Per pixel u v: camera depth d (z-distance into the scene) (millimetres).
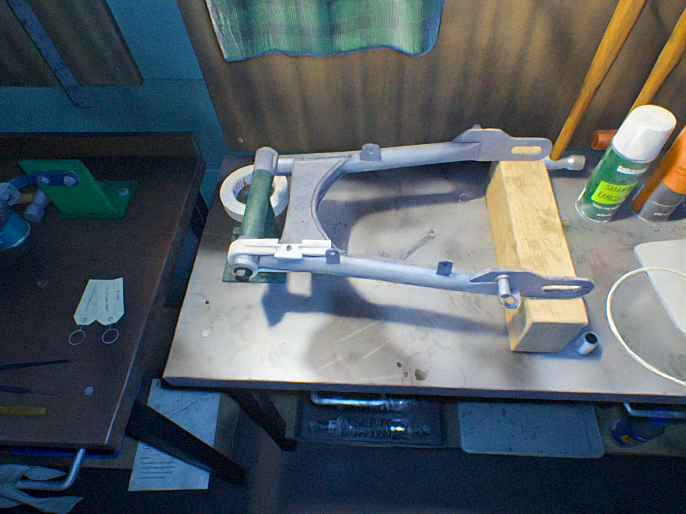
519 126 779
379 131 804
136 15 666
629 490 1269
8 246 768
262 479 1332
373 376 625
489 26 635
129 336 667
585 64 676
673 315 649
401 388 625
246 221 611
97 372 638
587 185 733
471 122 777
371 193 815
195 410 1256
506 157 696
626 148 633
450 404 1232
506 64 683
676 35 584
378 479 1317
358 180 834
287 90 742
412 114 770
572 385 604
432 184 819
